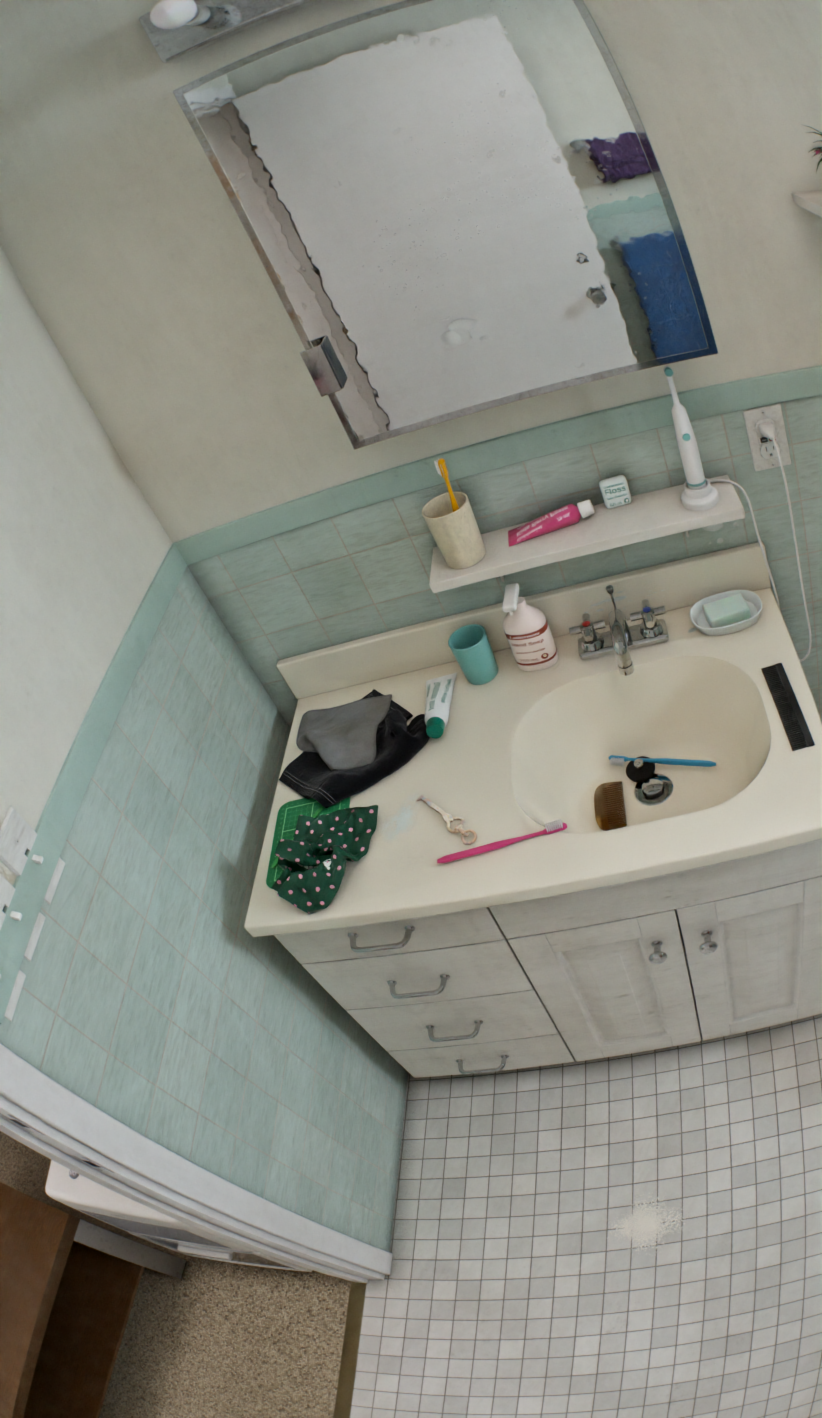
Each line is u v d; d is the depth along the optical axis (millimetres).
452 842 1234
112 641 1211
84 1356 1285
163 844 1219
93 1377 1231
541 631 1377
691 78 790
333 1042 1559
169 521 1396
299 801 1419
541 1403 1106
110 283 1094
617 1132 1552
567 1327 1241
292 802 1424
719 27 710
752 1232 1247
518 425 1225
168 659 1342
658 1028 1506
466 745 1368
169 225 1027
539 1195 1507
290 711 1676
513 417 1217
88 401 1240
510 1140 1632
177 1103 1071
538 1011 1456
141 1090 1010
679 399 1153
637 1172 1463
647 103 836
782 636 1260
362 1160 1530
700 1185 1381
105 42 789
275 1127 1284
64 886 991
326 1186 1372
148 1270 1617
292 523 1375
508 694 1417
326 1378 1286
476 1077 1782
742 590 1340
